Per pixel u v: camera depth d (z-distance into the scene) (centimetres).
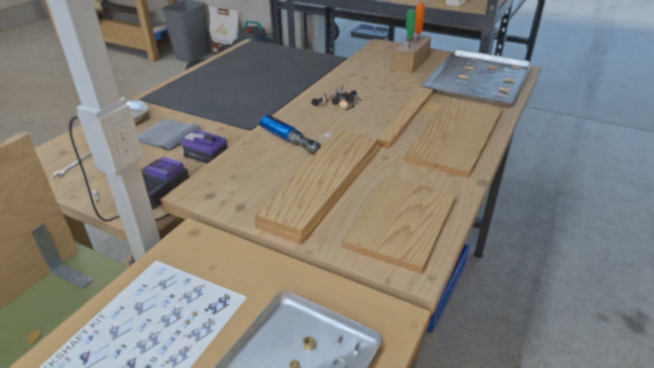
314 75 187.8
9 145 89.2
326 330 79.2
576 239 228.9
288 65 196.4
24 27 500.8
